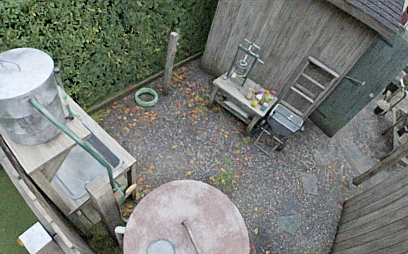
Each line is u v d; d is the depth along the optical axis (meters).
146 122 2.889
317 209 2.712
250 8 2.818
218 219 1.014
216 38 3.400
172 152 2.692
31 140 0.804
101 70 2.691
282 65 2.992
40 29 1.749
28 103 0.674
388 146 4.054
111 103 2.922
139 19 2.572
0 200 1.817
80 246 1.032
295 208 2.632
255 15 2.832
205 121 3.161
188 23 3.425
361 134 4.036
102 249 1.857
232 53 3.377
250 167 2.864
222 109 3.423
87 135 0.935
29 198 0.974
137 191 2.279
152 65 3.424
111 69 2.841
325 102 3.472
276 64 3.038
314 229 2.514
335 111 3.392
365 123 4.333
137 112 2.956
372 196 2.327
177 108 3.183
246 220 2.389
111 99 2.869
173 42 2.570
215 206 1.051
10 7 1.344
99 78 2.690
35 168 0.781
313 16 2.412
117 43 2.571
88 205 1.807
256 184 2.717
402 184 1.957
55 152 0.843
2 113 0.654
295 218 2.544
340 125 3.408
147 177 2.414
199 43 4.169
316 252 2.329
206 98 3.497
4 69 0.652
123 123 2.782
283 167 3.005
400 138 3.688
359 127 4.161
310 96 2.983
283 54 2.898
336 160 3.374
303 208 2.666
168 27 3.063
